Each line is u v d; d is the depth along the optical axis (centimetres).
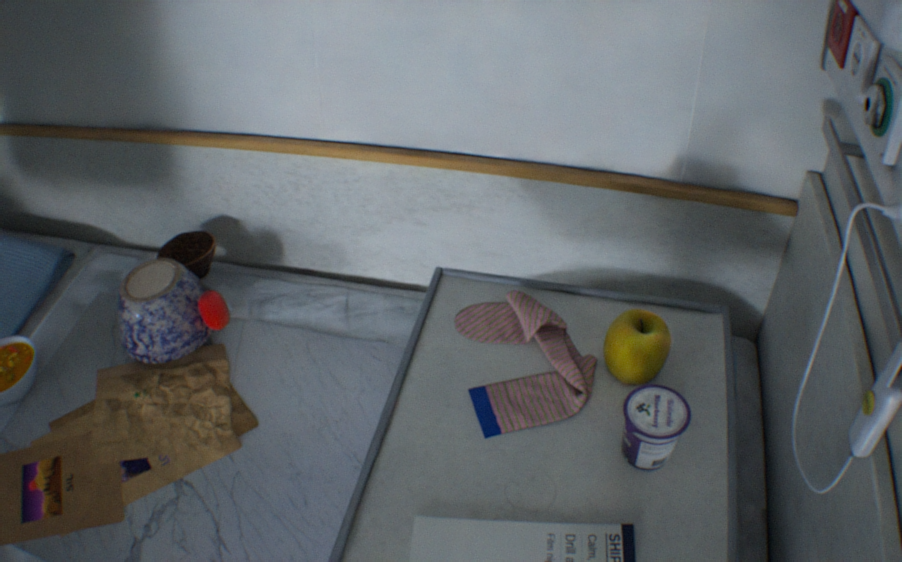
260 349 129.8
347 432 116.1
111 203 149.5
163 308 120.5
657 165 118.3
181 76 127.3
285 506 105.5
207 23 119.1
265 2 114.5
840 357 84.9
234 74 124.9
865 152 76.1
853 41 78.2
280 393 122.2
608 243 127.9
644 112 112.9
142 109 134.1
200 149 134.6
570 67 111.0
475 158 123.9
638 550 65.6
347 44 116.8
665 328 79.0
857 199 80.7
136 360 123.9
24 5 123.1
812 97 103.4
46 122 141.7
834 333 88.6
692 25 101.7
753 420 116.4
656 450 69.2
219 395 121.1
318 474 110.0
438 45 113.6
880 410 64.6
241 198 140.2
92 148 140.5
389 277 144.7
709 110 109.7
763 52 101.2
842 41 82.7
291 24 116.3
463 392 81.1
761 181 115.2
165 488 107.0
